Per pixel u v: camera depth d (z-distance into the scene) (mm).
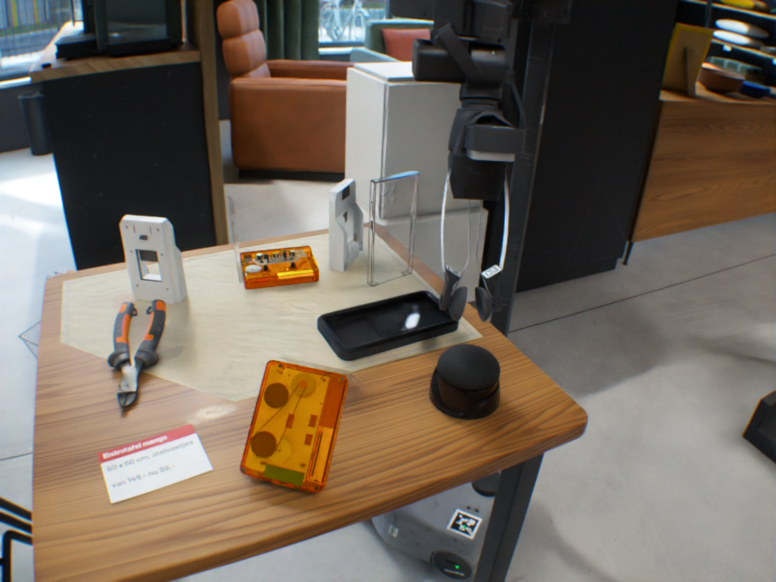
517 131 529
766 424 1627
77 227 2063
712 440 1653
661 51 2068
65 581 424
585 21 1847
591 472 1543
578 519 1402
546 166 2087
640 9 1923
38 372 657
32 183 3276
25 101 3514
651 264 2675
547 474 1535
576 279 2503
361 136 1951
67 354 693
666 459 1585
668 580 1235
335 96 3101
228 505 517
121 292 829
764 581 1210
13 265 2379
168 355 707
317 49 4409
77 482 520
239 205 3032
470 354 639
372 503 532
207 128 2093
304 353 728
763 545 1305
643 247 2837
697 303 2376
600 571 1266
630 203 2406
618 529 1373
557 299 2346
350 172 2102
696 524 1378
